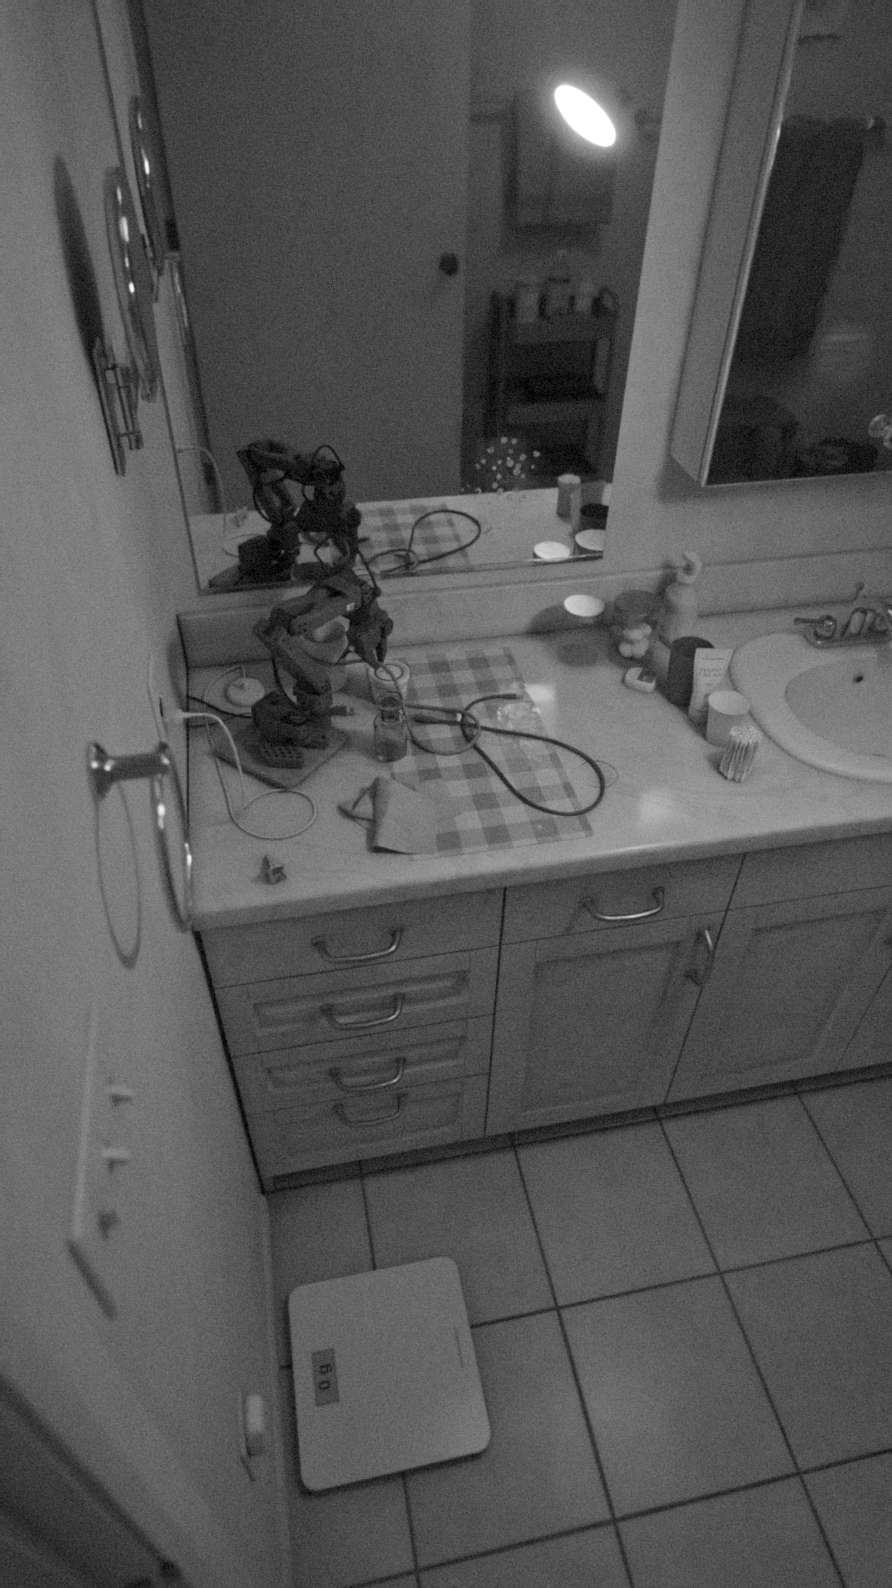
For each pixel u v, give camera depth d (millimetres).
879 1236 1768
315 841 1311
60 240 905
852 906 1530
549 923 1402
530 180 1244
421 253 1275
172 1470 661
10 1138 456
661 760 1448
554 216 1277
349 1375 1564
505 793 1387
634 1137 1907
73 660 730
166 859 733
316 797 1377
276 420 1382
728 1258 1735
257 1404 1106
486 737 1483
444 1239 1754
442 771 1421
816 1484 1483
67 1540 549
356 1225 1770
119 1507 544
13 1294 397
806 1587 1391
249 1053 1468
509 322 1356
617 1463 1501
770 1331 1645
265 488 1446
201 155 1156
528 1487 1476
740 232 1246
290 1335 1609
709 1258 1734
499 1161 1866
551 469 1518
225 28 1082
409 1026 1506
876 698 1699
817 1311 1670
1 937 480
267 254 1240
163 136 1136
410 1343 1601
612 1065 1716
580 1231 1768
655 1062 1738
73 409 863
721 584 1715
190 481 1416
